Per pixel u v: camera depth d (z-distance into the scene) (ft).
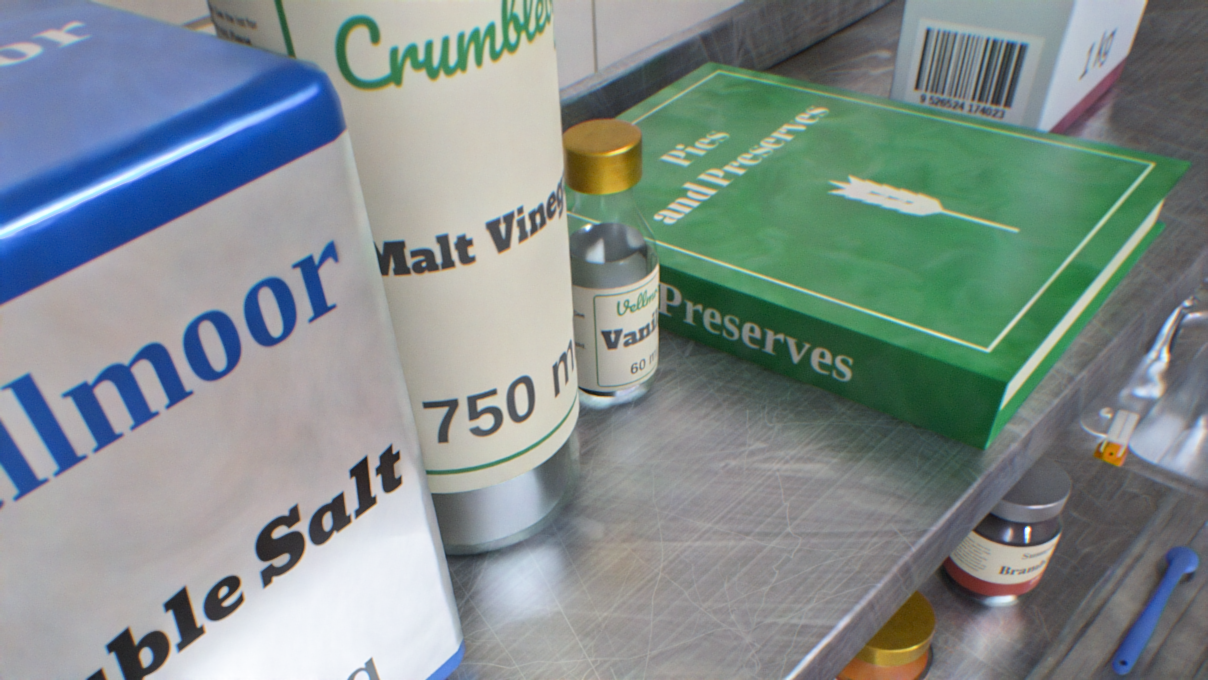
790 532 0.913
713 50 1.551
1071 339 1.075
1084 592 2.349
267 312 0.501
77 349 0.431
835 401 1.042
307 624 0.638
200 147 0.436
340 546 0.628
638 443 1.020
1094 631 4.162
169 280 0.450
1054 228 1.087
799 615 0.843
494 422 0.802
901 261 1.064
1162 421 5.546
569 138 0.890
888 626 1.909
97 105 0.447
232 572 0.565
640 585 0.882
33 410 0.428
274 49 0.590
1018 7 1.246
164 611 0.539
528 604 0.877
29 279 0.401
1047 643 2.254
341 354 0.554
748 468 0.979
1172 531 4.520
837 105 1.357
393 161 0.628
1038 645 2.252
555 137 0.703
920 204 1.147
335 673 0.686
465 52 0.595
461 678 0.825
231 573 0.565
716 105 1.389
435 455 0.816
